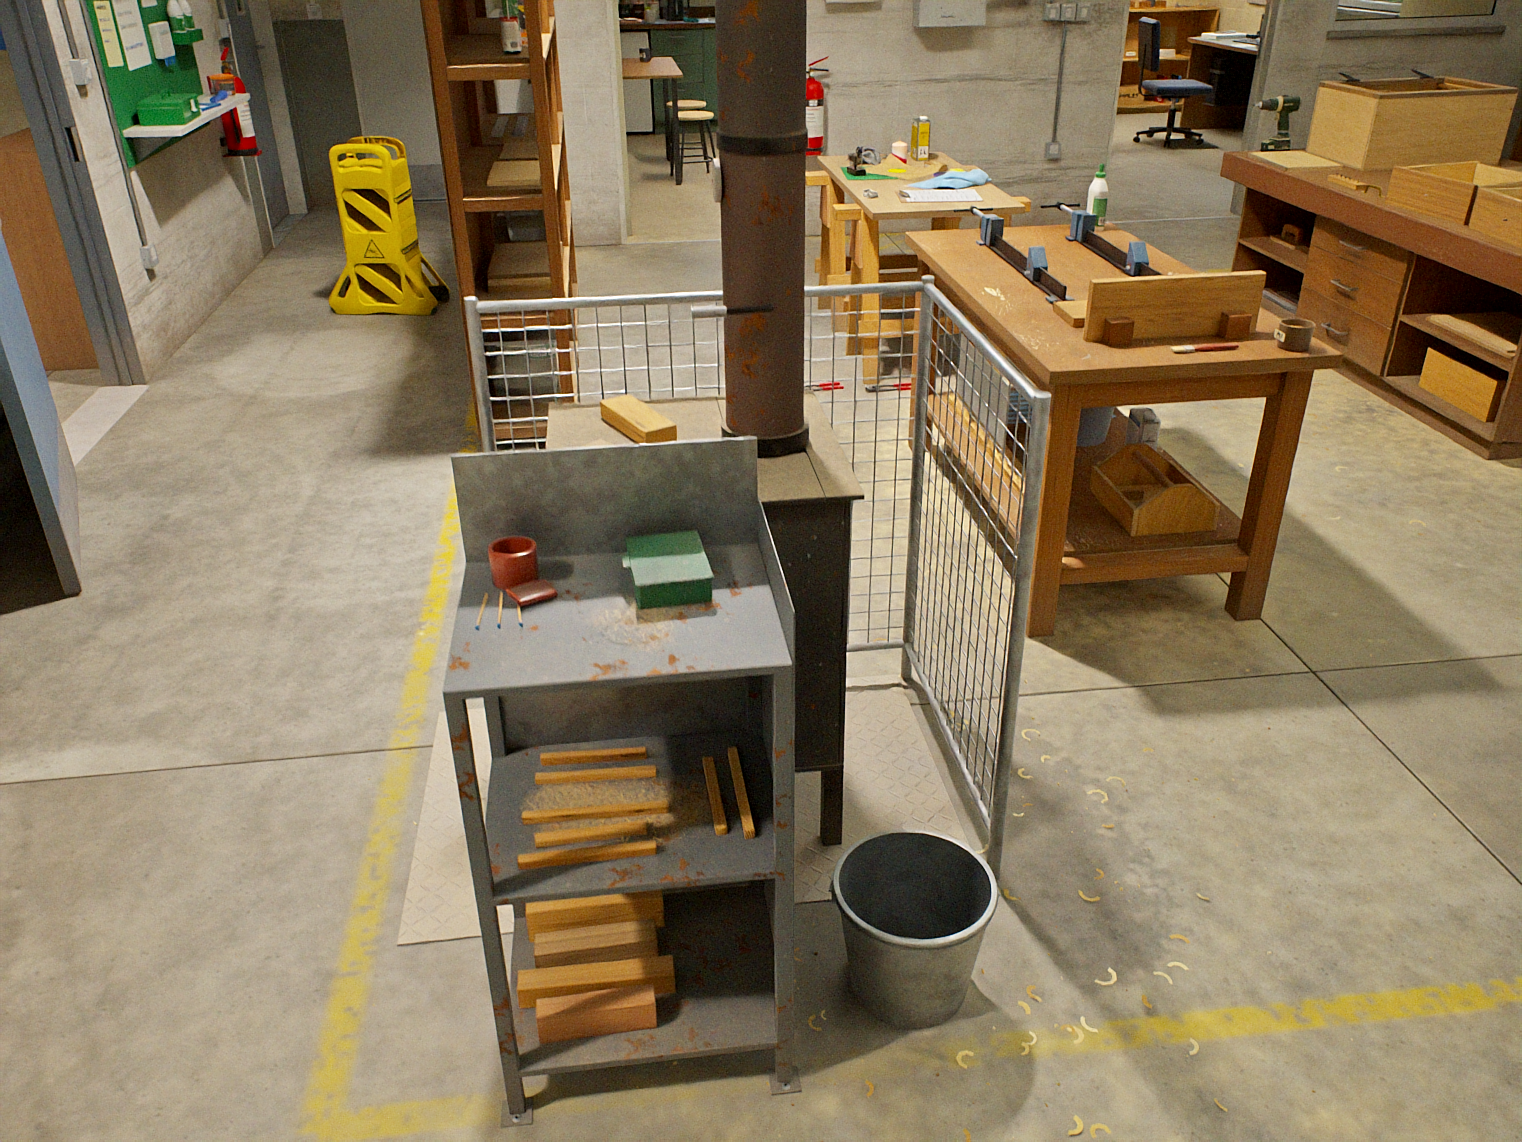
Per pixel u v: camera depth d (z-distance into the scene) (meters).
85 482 4.188
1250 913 2.320
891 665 3.100
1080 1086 1.983
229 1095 1.991
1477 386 4.241
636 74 8.399
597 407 2.491
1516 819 2.552
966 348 2.324
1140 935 2.272
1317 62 7.205
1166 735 2.822
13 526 3.888
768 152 1.996
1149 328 2.999
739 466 1.858
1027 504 2.012
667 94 9.471
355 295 5.893
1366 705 2.920
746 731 2.081
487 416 2.579
